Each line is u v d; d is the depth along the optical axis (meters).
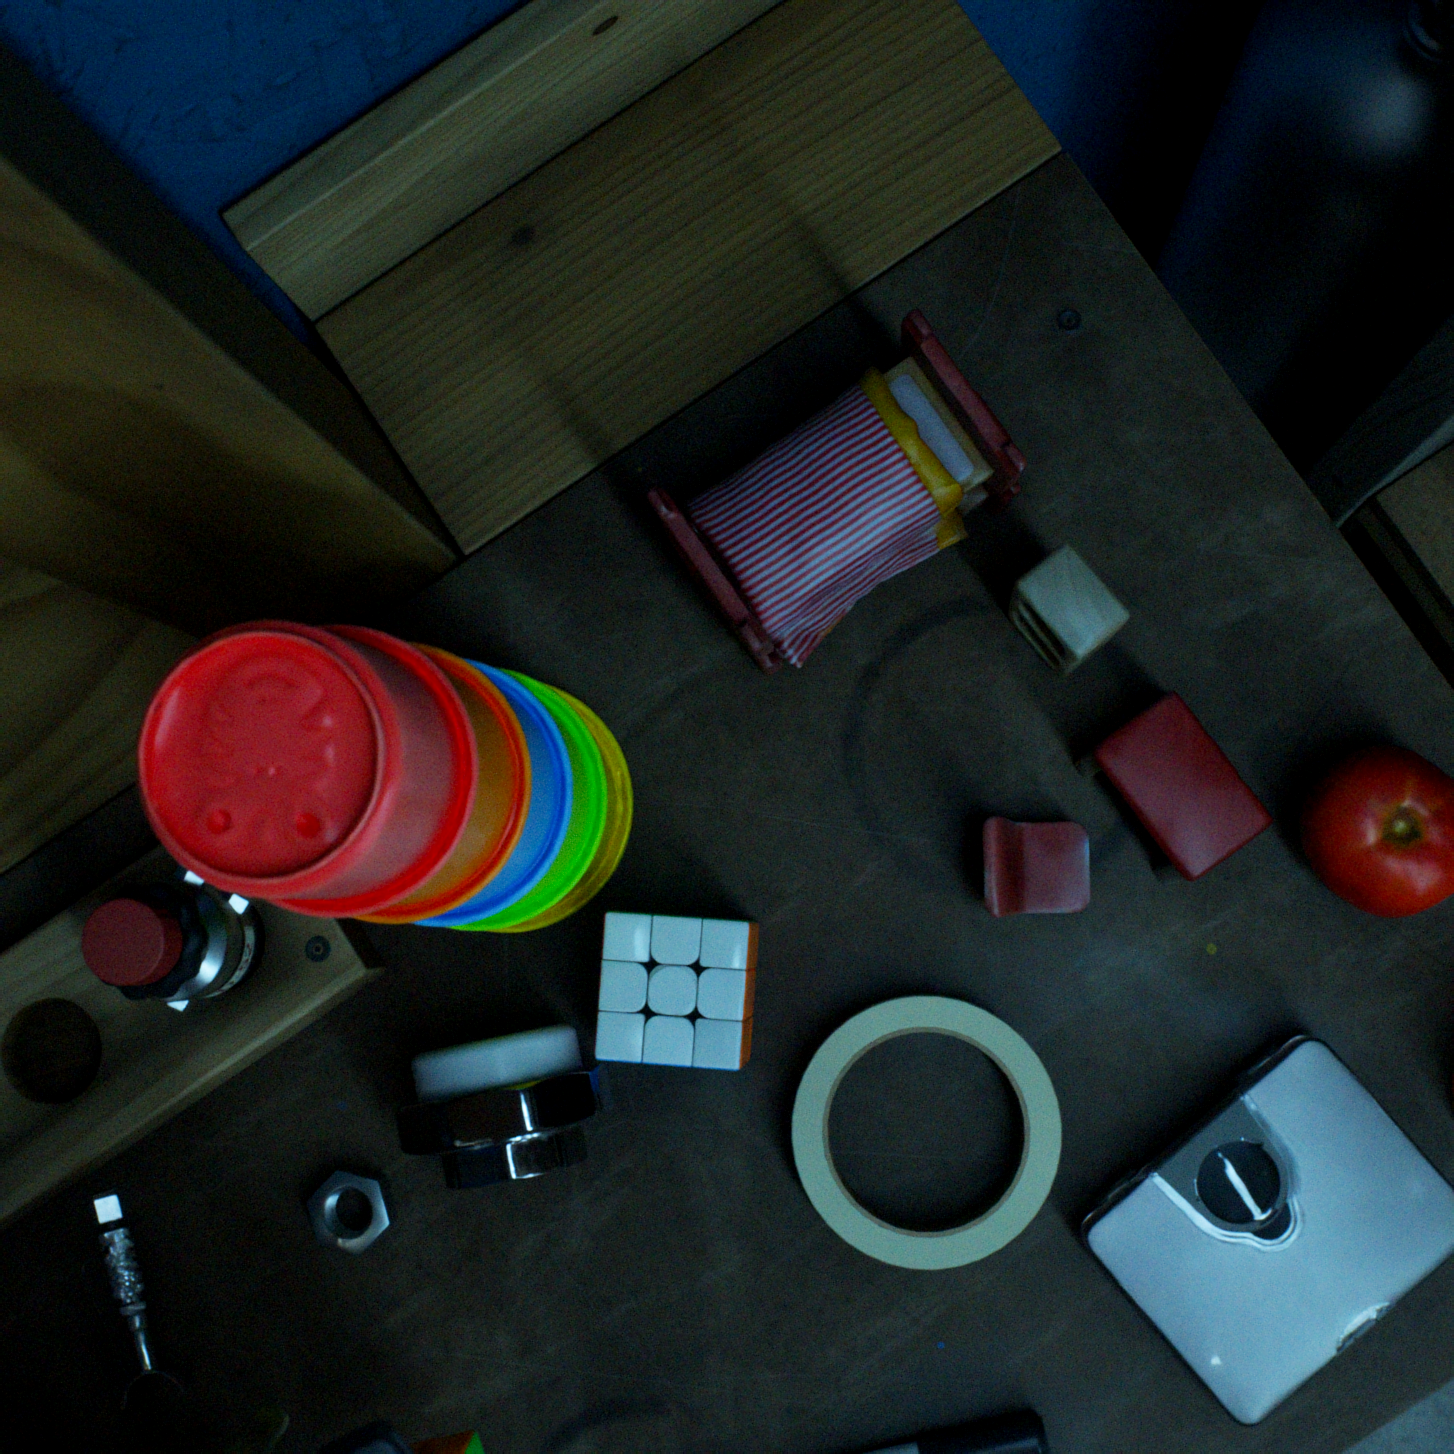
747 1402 0.826
